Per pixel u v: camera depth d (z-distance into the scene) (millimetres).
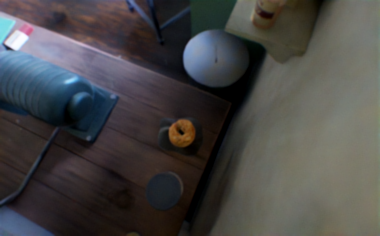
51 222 639
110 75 770
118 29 1914
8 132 732
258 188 390
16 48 823
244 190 476
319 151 239
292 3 477
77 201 652
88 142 704
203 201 1241
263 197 347
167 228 614
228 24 486
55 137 663
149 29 1892
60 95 471
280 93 523
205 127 693
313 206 208
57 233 629
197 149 669
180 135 627
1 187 679
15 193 608
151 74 761
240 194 496
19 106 500
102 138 705
